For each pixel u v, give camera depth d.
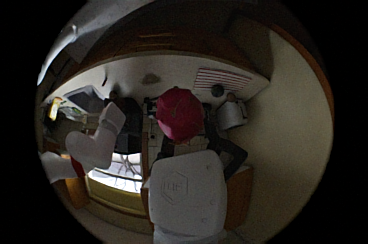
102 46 0.328
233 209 0.310
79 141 0.093
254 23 0.239
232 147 0.089
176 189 0.069
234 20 0.410
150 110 0.556
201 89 0.445
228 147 0.092
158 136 0.737
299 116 0.159
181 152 0.720
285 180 0.150
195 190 0.060
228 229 0.204
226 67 0.295
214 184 0.058
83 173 0.091
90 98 0.554
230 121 0.526
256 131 0.484
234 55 0.434
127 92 0.404
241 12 0.258
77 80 0.182
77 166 0.075
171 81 0.375
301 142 0.129
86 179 0.369
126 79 0.313
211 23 0.567
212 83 0.396
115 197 0.429
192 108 0.124
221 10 0.369
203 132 0.555
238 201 0.339
